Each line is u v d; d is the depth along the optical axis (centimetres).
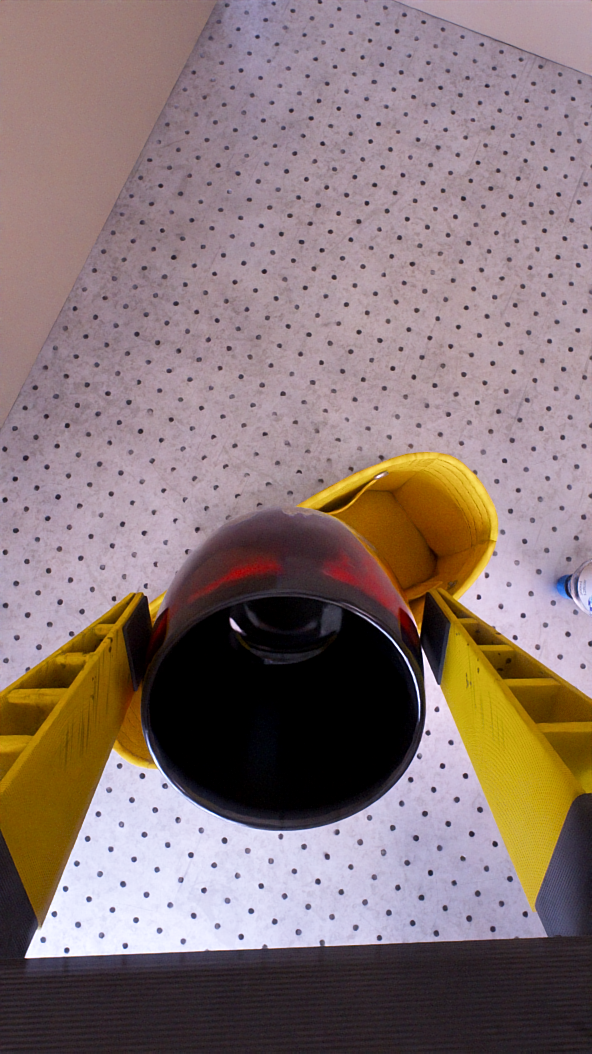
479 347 48.8
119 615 12.0
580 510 47.2
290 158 50.8
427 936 42.8
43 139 38.5
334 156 50.9
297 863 43.3
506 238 50.2
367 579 11.3
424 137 51.3
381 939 42.8
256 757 14.5
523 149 51.3
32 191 39.5
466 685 10.4
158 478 46.9
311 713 16.9
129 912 42.6
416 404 48.1
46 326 47.4
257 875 43.1
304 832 43.5
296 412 47.8
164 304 48.8
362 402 48.0
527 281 49.7
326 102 51.6
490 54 52.5
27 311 44.2
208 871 43.1
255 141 50.9
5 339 43.1
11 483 46.6
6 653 44.8
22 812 6.9
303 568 10.7
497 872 43.4
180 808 43.6
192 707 14.7
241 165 50.6
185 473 47.0
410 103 51.7
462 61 52.4
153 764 28.1
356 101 51.6
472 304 49.3
